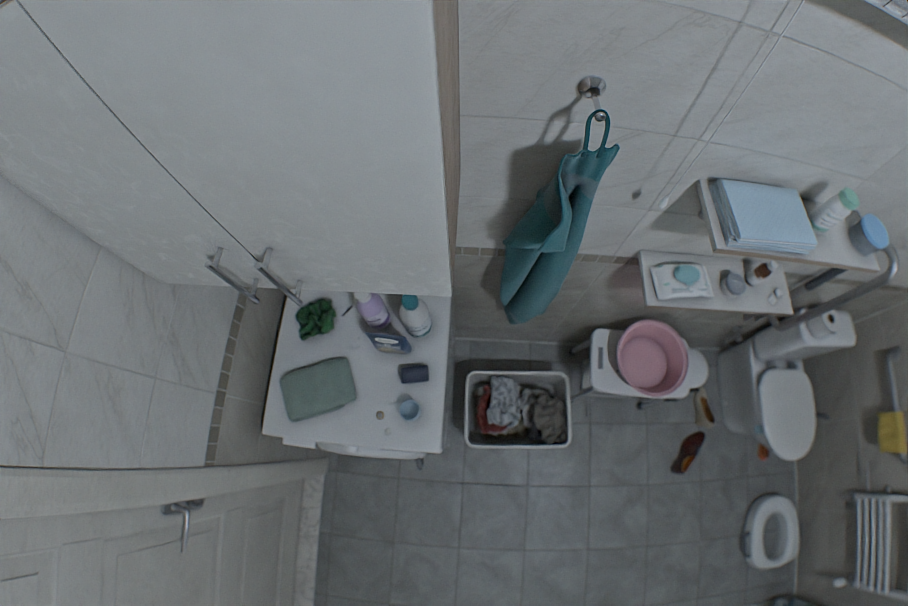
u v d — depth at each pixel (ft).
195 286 2.920
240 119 1.022
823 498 4.979
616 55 1.653
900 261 2.931
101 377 1.949
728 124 1.926
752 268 3.387
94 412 1.875
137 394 2.268
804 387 4.982
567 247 2.680
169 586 2.702
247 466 3.691
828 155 1.932
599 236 3.332
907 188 1.954
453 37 1.330
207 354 3.116
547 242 2.329
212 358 3.191
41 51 0.662
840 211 1.980
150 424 2.383
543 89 1.921
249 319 3.821
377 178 1.295
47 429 1.515
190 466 2.815
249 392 3.841
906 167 1.776
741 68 1.553
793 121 1.771
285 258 1.954
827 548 4.564
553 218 2.454
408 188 1.343
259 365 4.053
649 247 3.429
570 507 5.905
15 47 0.621
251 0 0.668
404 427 3.800
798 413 4.840
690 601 5.167
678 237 3.205
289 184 1.339
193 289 2.896
